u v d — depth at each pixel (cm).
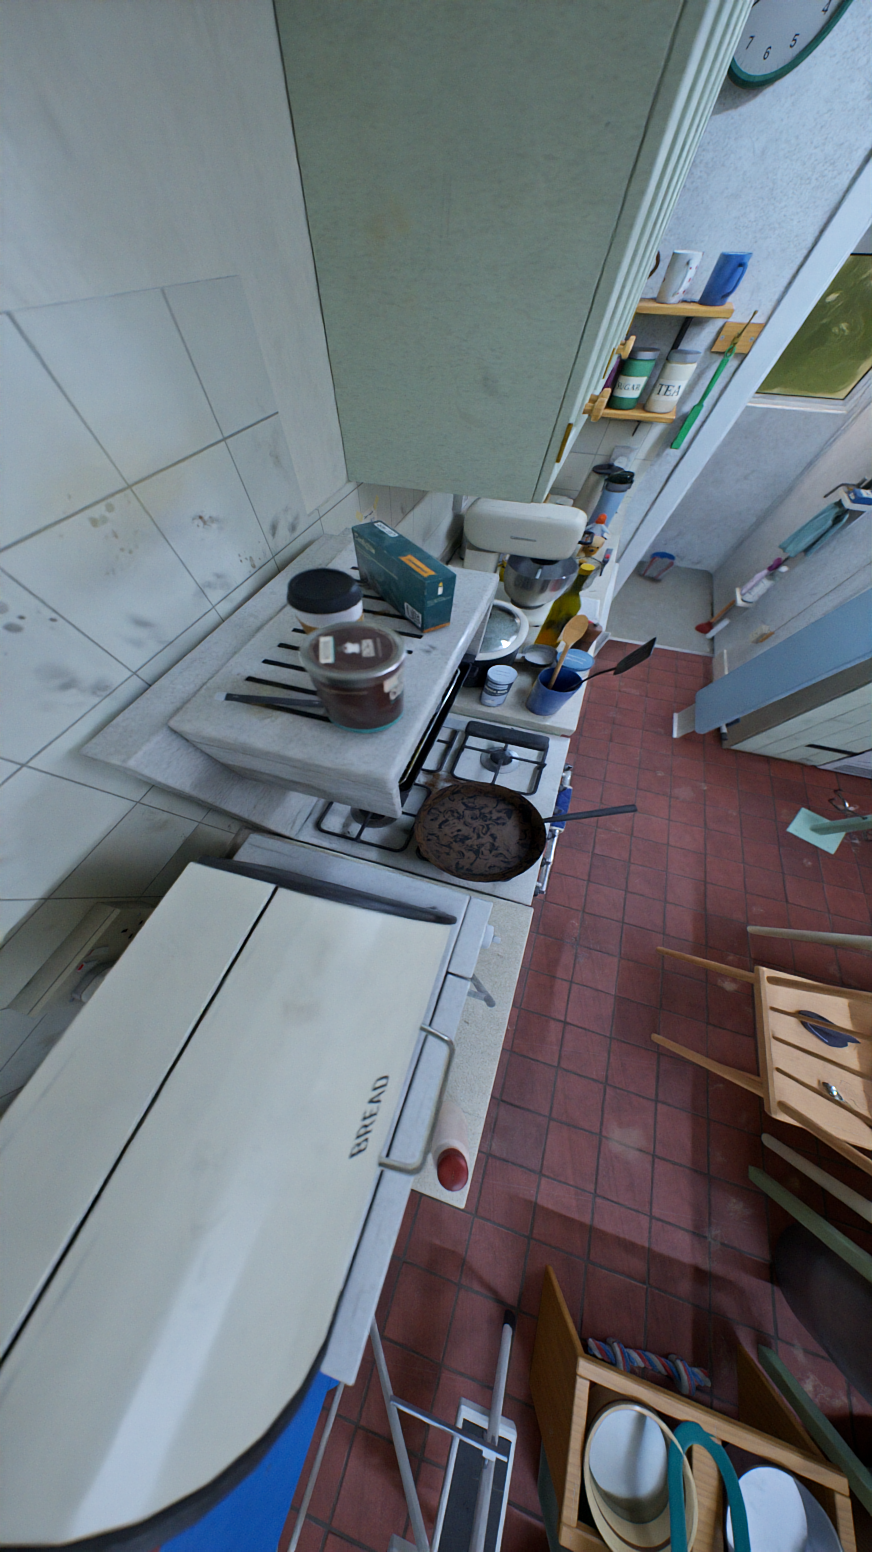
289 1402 23.2
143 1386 19.2
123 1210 21.7
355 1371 28.3
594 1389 78.8
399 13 28.7
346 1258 28.0
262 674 39.5
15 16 19.8
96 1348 19.3
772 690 145.8
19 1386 18.4
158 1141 23.2
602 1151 111.2
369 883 48.3
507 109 31.0
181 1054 37.8
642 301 108.3
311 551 55.0
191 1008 26.7
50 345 25.1
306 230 39.6
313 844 81.2
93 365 27.5
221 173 30.9
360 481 63.6
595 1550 67.2
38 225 23.2
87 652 34.8
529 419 49.6
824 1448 76.6
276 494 49.1
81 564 31.6
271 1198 23.7
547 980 135.5
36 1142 22.9
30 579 28.9
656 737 197.4
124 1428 18.5
